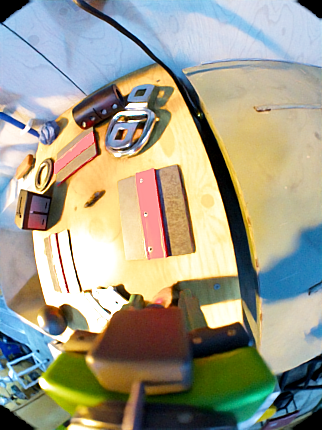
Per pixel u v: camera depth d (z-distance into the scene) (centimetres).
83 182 22.5
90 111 18.7
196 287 16.4
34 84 16.9
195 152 18.1
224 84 17.2
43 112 25.6
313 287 11.2
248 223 15.2
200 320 8.9
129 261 18.9
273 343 11.7
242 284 31.7
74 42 12.5
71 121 26.4
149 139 20.0
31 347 164.0
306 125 13.2
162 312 5.8
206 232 16.8
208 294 15.9
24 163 32.3
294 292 12.2
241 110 16.3
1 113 16.3
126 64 21.7
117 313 5.8
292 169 13.9
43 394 68.5
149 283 17.9
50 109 25.9
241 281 32.8
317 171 12.6
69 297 21.4
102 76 23.1
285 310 12.2
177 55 21.3
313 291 11.0
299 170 13.6
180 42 17.8
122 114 19.9
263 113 15.3
